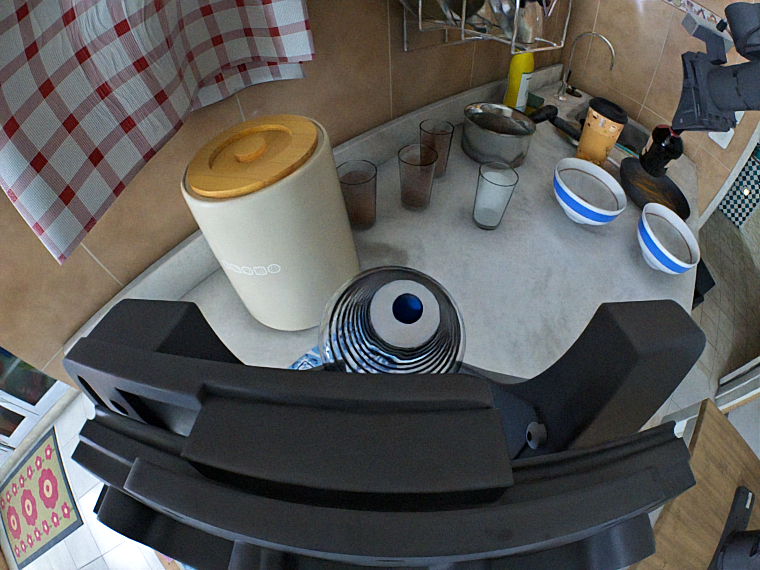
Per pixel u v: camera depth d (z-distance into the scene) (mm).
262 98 319
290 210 226
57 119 109
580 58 737
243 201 203
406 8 313
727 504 128
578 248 407
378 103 452
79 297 270
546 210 454
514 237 423
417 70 454
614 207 400
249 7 189
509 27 262
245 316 370
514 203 464
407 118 498
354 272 357
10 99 67
